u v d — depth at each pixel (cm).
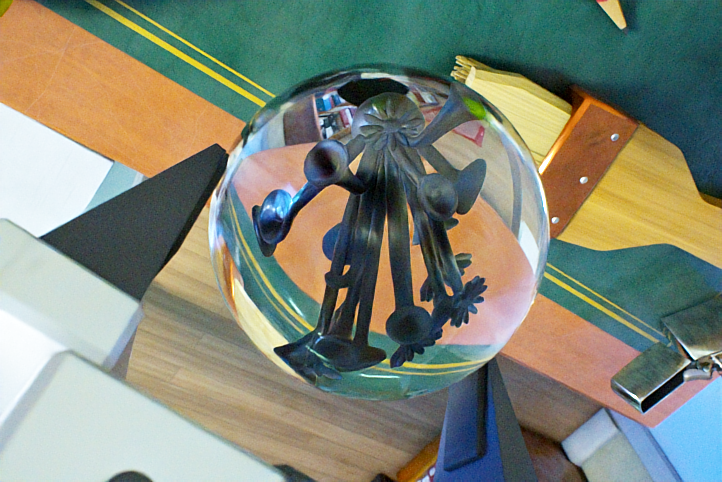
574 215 28.7
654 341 36.7
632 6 25.4
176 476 6.7
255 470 7.3
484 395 14.7
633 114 28.2
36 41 23.4
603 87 27.2
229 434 171.3
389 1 24.1
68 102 24.8
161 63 24.3
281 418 170.3
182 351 152.7
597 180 27.6
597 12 25.4
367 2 24.0
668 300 34.9
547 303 34.0
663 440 167.4
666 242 30.3
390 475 190.4
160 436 6.8
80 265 8.5
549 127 26.1
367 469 187.4
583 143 26.4
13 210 99.1
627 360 37.4
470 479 13.4
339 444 179.4
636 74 27.1
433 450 180.6
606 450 180.1
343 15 24.2
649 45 26.4
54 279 8.0
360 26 24.5
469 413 14.5
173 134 26.0
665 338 36.6
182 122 25.8
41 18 22.9
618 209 28.8
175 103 25.3
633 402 32.8
